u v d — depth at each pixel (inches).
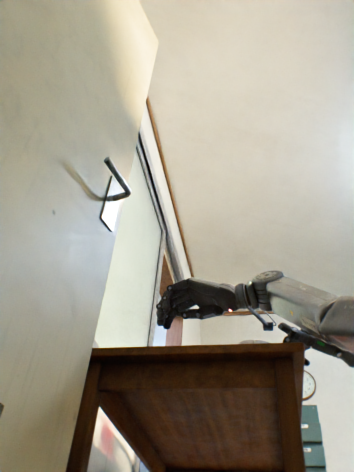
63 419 29.22
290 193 121.63
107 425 60.31
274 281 40.56
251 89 100.09
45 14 39.73
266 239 135.88
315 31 89.74
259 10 87.66
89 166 40.44
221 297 43.00
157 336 166.30
